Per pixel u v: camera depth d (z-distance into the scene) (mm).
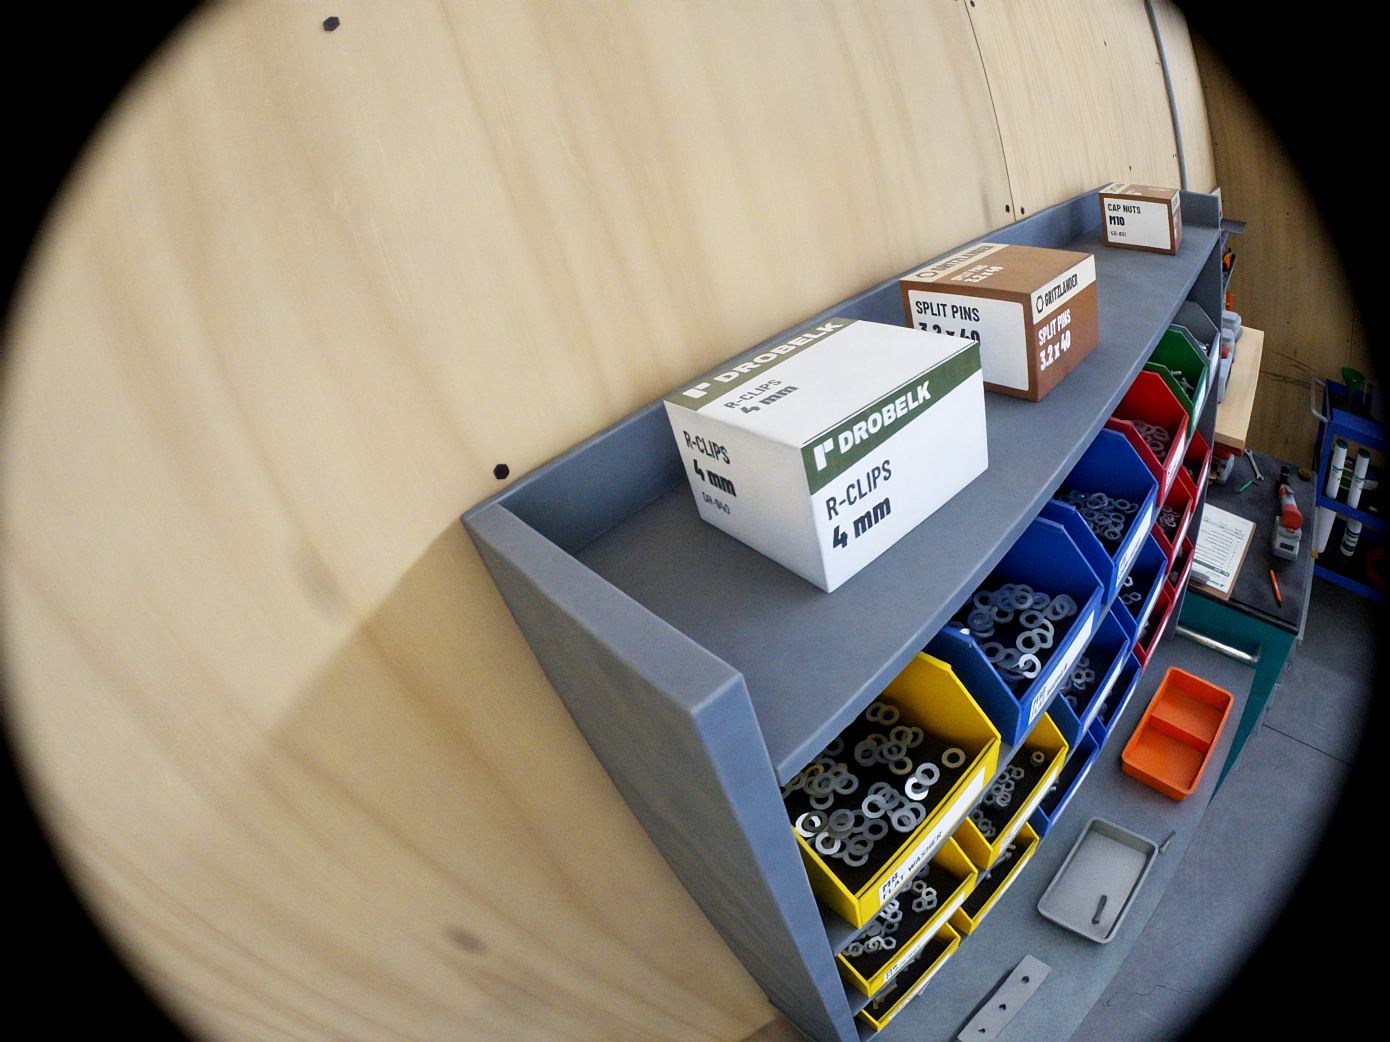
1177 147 1062
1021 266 358
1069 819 865
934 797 364
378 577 302
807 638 251
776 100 357
